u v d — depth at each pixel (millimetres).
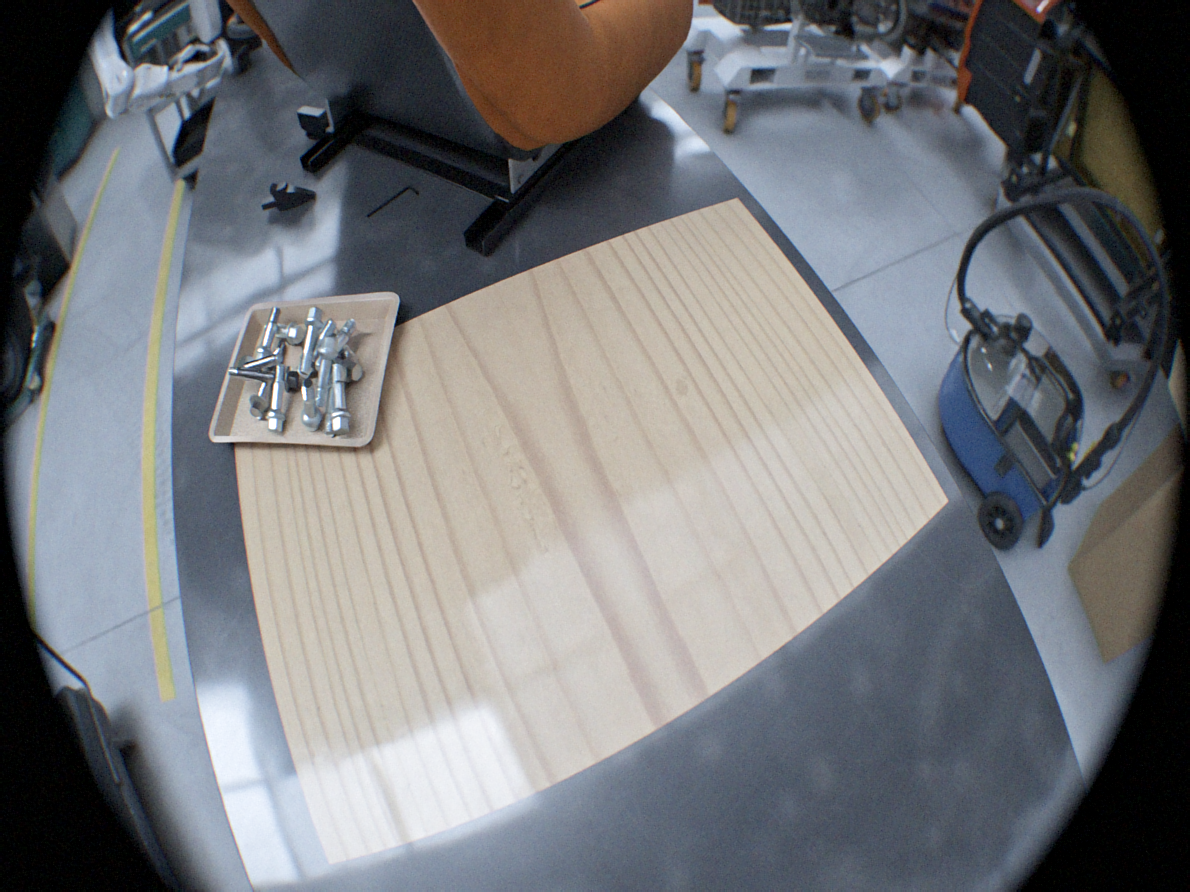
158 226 1911
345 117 790
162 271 1756
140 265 1787
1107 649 1040
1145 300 1011
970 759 384
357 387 573
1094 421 1521
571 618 468
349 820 364
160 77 827
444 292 643
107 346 1567
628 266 665
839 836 366
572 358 598
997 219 1068
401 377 581
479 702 429
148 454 1353
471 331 612
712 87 2341
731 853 367
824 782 394
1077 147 1692
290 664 427
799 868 355
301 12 484
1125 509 1025
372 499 513
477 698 430
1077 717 983
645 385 584
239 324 619
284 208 723
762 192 1958
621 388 582
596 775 404
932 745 399
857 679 439
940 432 1478
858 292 1735
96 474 1296
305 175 768
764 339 619
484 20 414
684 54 2506
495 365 591
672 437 556
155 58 3298
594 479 532
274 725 398
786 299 651
